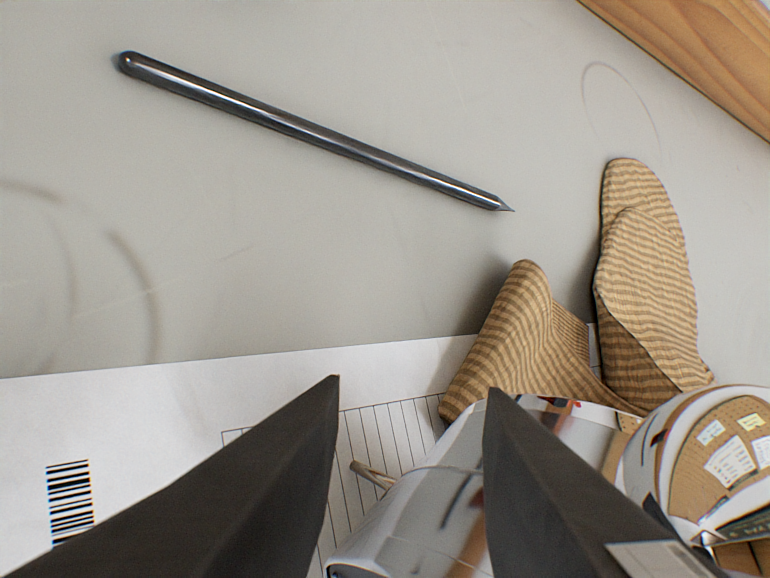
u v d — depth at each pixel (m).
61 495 0.146
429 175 0.253
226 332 0.185
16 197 0.160
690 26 0.432
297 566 0.077
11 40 0.172
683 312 0.352
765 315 0.445
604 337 0.285
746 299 0.433
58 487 0.146
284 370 0.193
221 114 0.208
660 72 0.463
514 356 0.235
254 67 0.223
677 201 0.411
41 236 0.161
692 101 0.486
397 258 0.238
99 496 0.151
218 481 0.063
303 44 0.241
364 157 0.235
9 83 0.168
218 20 0.219
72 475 0.149
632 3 0.411
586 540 0.057
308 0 0.251
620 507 0.063
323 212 0.222
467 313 0.252
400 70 0.273
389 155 0.241
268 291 0.198
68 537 0.145
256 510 0.060
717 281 0.412
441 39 0.300
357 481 0.197
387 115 0.259
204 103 0.205
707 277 0.404
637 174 0.377
